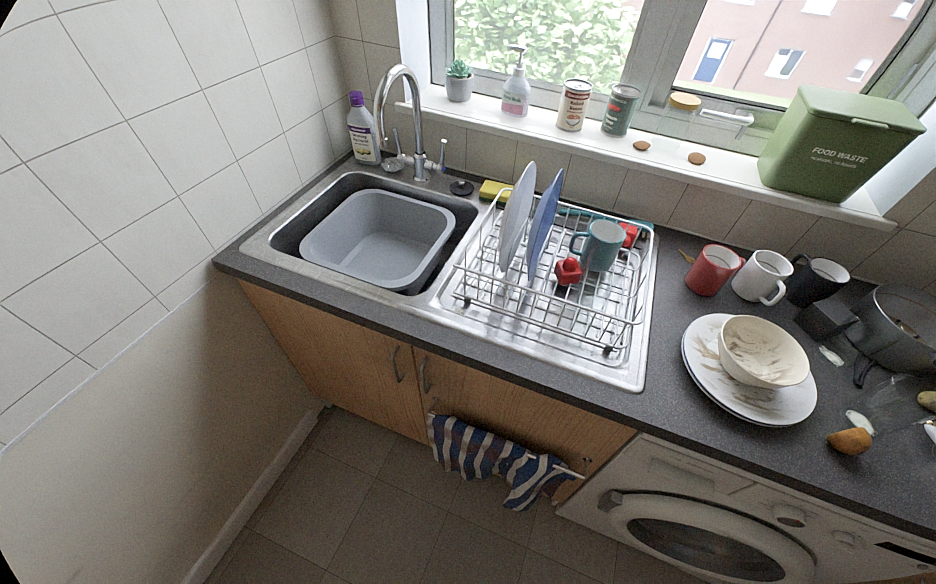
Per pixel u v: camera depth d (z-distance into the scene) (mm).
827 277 836
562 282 822
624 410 657
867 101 767
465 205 1044
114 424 762
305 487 1346
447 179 1099
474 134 1040
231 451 1109
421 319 762
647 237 964
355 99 980
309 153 1031
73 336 649
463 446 958
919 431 664
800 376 636
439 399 968
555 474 920
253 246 869
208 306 881
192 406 927
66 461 701
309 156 1035
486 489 1378
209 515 1107
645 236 980
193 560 1105
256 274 815
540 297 826
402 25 922
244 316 995
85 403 700
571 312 803
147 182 680
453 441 994
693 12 829
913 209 782
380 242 1140
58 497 706
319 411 1526
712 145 984
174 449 917
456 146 1089
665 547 1051
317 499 1323
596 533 1304
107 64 579
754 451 622
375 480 1376
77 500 741
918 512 573
